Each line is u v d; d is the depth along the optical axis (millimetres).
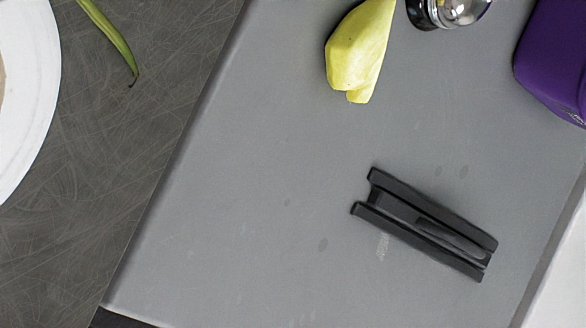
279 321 1253
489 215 1464
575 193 1616
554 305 1639
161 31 955
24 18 721
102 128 944
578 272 1657
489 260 1468
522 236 1530
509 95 1416
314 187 1227
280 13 1120
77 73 912
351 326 1341
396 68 1260
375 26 1164
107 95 937
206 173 1117
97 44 916
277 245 1215
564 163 1547
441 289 1441
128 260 1089
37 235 932
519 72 1394
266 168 1170
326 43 1166
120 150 963
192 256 1137
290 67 1151
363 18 1165
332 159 1234
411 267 1386
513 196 1488
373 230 1316
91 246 972
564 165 1548
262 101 1139
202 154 1106
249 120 1135
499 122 1419
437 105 1327
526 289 1613
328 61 1165
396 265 1365
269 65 1131
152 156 988
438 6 1228
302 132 1190
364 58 1163
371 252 1326
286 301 1251
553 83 1367
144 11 938
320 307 1293
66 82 907
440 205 1388
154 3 942
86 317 992
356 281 1323
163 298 1128
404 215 1323
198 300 1161
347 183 1262
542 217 1550
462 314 1489
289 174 1196
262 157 1162
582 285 1676
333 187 1248
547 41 1374
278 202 1197
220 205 1142
